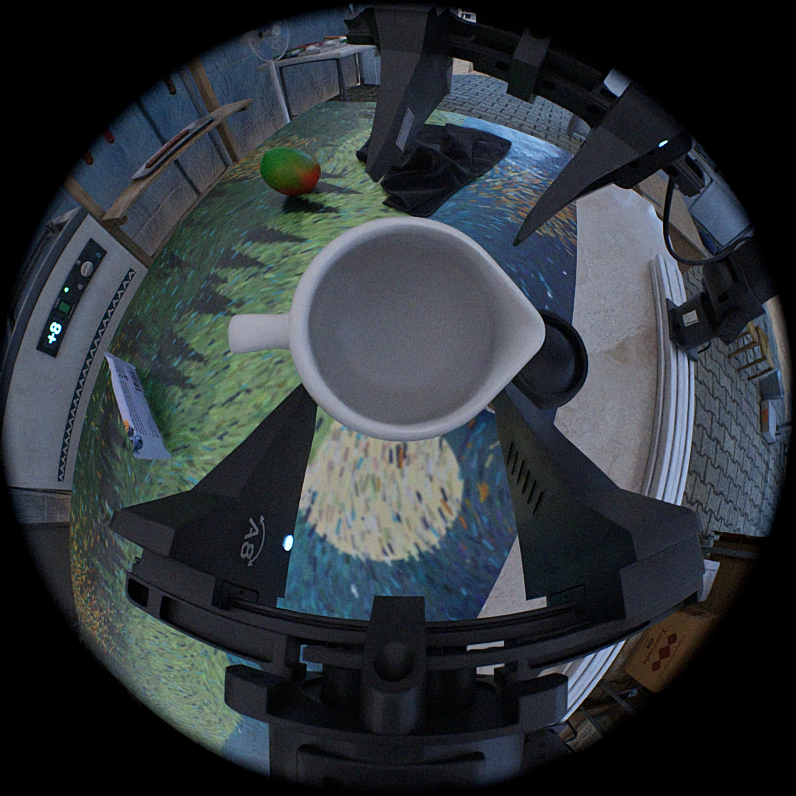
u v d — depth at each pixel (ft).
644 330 0.915
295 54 2.202
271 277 0.969
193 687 0.595
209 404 0.872
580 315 0.924
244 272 0.981
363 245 0.267
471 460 0.825
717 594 1.764
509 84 0.187
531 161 1.144
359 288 0.382
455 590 0.741
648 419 0.836
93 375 1.601
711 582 1.691
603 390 0.863
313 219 1.029
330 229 1.012
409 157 1.007
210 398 0.876
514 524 0.780
